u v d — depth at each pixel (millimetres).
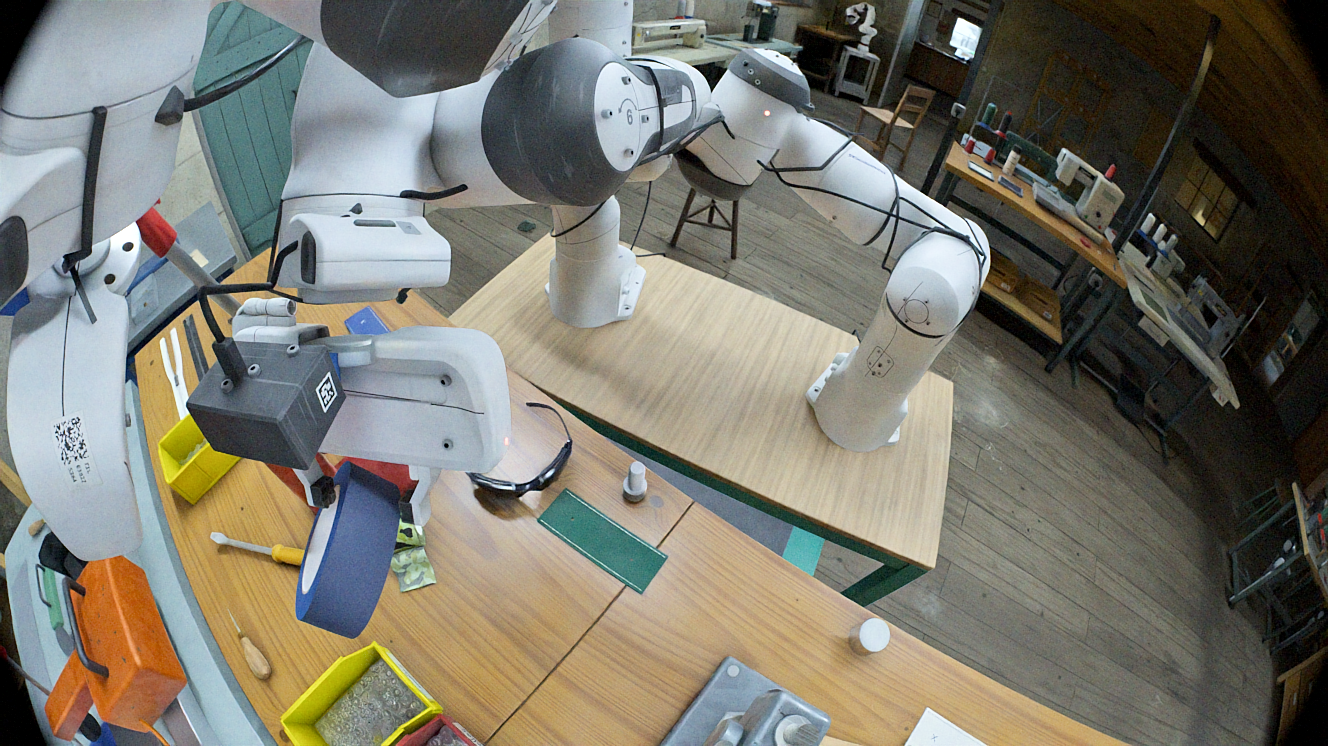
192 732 243
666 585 533
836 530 664
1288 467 2086
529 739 392
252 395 140
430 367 224
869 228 547
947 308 455
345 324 732
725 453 725
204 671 339
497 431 240
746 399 798
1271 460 2109
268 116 1580
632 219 2636
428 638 447
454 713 395
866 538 650
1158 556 1458
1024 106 4725
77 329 60
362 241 163
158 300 762
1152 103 3190
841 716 435
